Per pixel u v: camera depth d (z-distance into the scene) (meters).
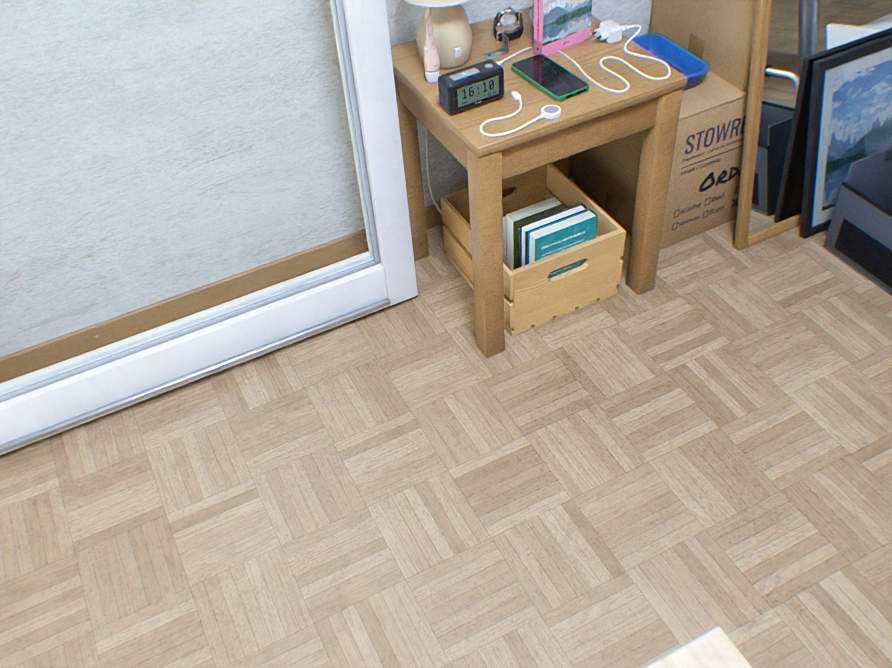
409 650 1.330
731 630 1.321
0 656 1.365
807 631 1.313
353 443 1.623
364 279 1.782
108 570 1.463
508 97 1.509
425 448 1.604
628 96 1.487
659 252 1.957
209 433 1.662
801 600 1.349
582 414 1.638
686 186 1.865
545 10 1.540
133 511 1.545
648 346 1.753
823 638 1.304
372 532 1.484
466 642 1.334
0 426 1.596
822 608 1.337
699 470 1.532
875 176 1.850
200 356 1.710
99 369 1.627
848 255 1.872
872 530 1.427
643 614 1.348
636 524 1.463
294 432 1.651
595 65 1.570
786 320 1.781
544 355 1.753
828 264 1.893
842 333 1.745
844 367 1.681
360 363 1.769
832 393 1.637
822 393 1.638
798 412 1.610
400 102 1.703
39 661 1.355
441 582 1.409
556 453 1.578
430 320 1.846
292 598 1.405
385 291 1.831
